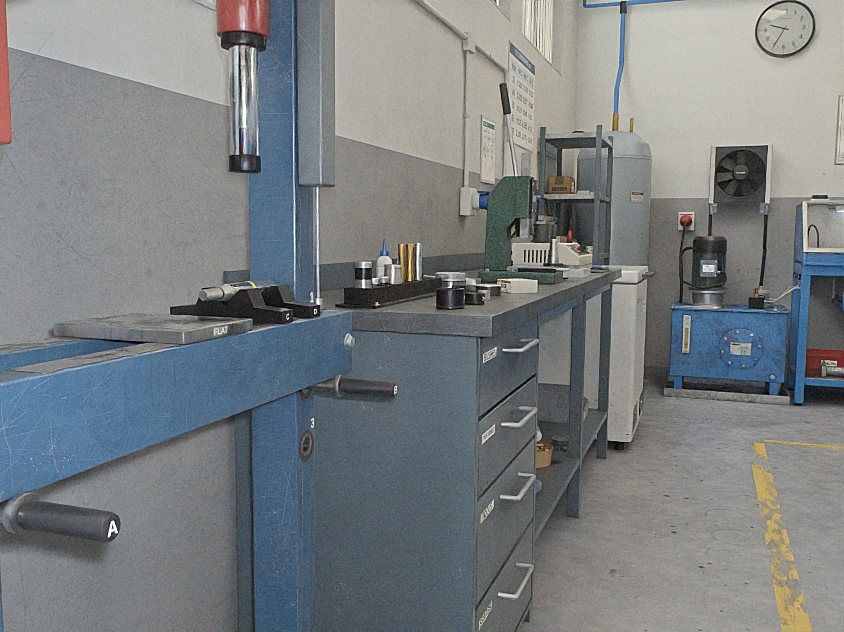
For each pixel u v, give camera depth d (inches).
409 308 63.13
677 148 216.97
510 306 65.61
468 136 125.87
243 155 43.30
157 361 32.56
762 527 111.50
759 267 212.82
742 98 210.34
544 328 152.31
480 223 137.56
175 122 58.71
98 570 53.13
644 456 146.82
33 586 47.96
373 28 91.55
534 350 78.41
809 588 92.29
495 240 98.28
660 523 112.72
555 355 152.08
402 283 69.47
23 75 45.67
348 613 64.38
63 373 27.81
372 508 62.75
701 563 99.08
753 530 110.33
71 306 49.87
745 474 136.24
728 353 196.93
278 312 41.87
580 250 128.66
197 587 63.79
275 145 46.55
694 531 109.78
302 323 44.10
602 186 203.93
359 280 63.75
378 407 61.74
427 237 112.09
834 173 204.70
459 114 123.65
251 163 43.50
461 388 59.29
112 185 52.82
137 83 54.68
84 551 51.84
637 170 203.12
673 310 200.76
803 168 207.01
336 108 83.50
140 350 32.23
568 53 211.13
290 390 43.15
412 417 60.85
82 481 51.40
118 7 52.64
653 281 222.40
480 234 137.86
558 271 98.74
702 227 216.71
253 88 43.32
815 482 132.12
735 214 213.59
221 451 66.17
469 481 59.77
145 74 55.41
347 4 84.91
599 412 142.97
